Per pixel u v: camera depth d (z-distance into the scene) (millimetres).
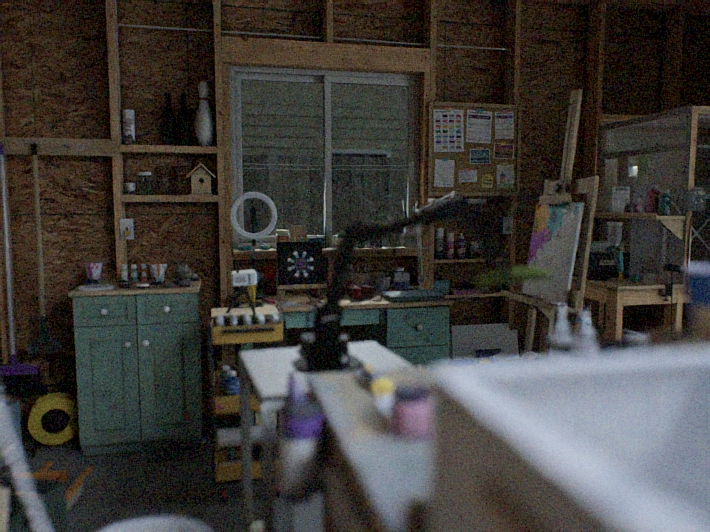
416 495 840
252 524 1943
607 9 3992
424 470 920
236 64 3401
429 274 3732
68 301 3394
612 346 1575
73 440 3198
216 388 2805
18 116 3245
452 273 3918
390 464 941
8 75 3215
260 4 3478
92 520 2382
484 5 3792
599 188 3596
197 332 3036
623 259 3465
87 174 3352
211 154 3449
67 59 3273
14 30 3201
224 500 2500
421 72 3616
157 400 3012
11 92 3226
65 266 3372
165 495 2586
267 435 1474
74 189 3344
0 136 3162
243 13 3461
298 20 3536
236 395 2492
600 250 3482
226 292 3455
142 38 3350
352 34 3617
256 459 2695
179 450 3064
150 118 3400
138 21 3337
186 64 3416
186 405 3040
